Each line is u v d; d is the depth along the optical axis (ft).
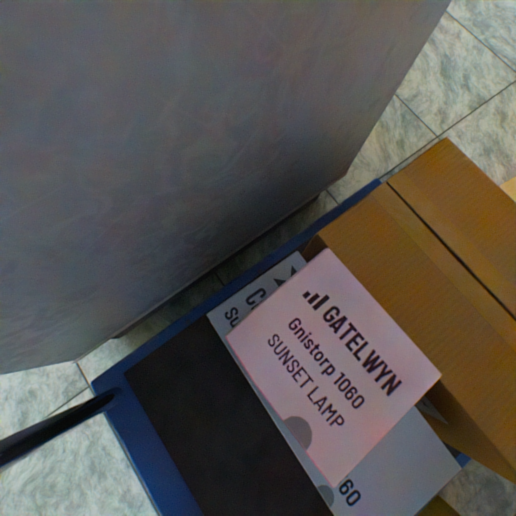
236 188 0.988
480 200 1.018
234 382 1.392
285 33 0.552
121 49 0.393
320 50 0.659
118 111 0.467
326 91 0.828
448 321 0.907
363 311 0.567
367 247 0.964
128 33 0.382
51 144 0.442
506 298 0.929
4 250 0.561
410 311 0.913
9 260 0.592
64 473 1.751
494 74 2.607
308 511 1.264
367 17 0.667
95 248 0.752
